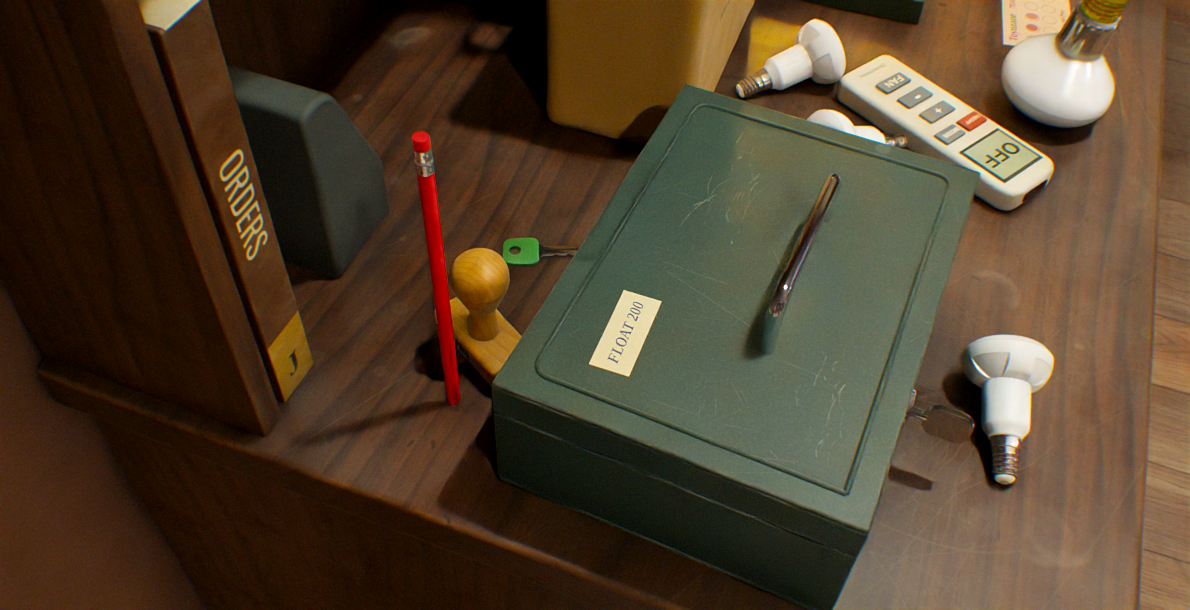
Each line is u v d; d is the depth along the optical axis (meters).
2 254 0.513
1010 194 0.684
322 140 0.561
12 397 0.579
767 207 0.565
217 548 0.717
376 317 0.613
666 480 0.479
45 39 0.378
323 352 0.595
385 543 0.605
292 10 0.700
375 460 0.550
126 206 0.439
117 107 0.392
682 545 0.513
